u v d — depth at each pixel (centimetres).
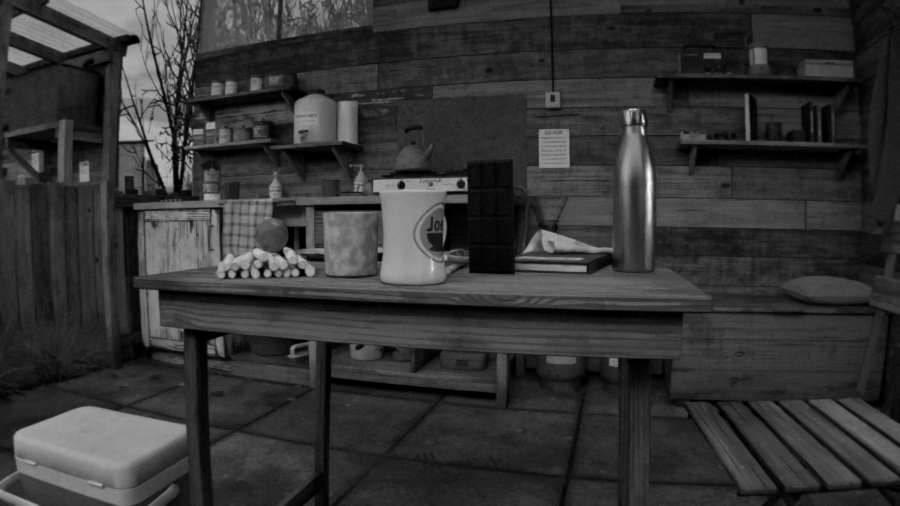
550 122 274.6
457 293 67.1
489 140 283.6
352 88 304.5
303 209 263.9
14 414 195.2
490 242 86.3
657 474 163.4
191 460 85.6
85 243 343.3
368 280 78.3
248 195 328.4
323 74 309.3
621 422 109.6
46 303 312.6
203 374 85.6
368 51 300.4
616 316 64.8
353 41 302.7
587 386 260.5
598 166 269.1
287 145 289.5
